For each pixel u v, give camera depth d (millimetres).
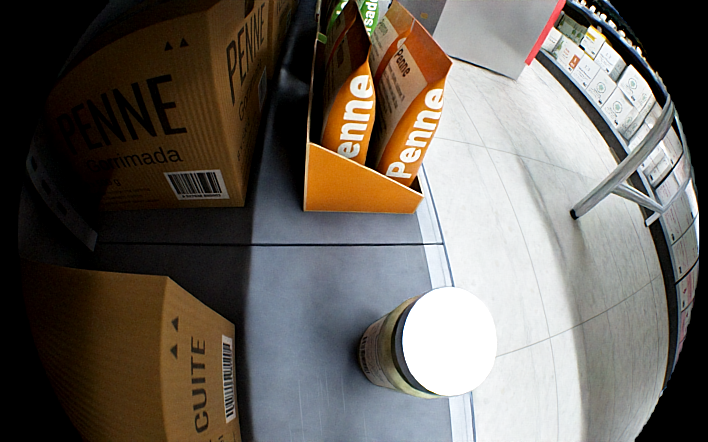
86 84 110
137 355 98
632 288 673
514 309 518
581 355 492
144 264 272
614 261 702
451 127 773
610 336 539
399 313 199
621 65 1010
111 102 146
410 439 244
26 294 61
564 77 1638
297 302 299
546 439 375
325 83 283
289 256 322
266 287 299
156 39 117
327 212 361
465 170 686
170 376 107
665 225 831
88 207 259
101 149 187
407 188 330
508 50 1022
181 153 234
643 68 786
